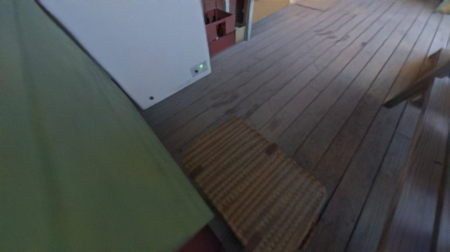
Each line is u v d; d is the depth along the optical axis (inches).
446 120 20.46
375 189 24.03
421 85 28.09
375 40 54.02
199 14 27.73
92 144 4.49
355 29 59.54
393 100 32.72
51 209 2.30
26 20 7.62
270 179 16.66
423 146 18.11
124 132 8.27
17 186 2.04
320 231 20.79
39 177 2.39
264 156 18.29
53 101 4.35
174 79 33.19
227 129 20.72
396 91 37.84
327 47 51.09
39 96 3.94
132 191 4.52
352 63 45.32
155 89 31.30
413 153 17.56
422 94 33.95
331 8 74.22
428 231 13.15
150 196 5.33
